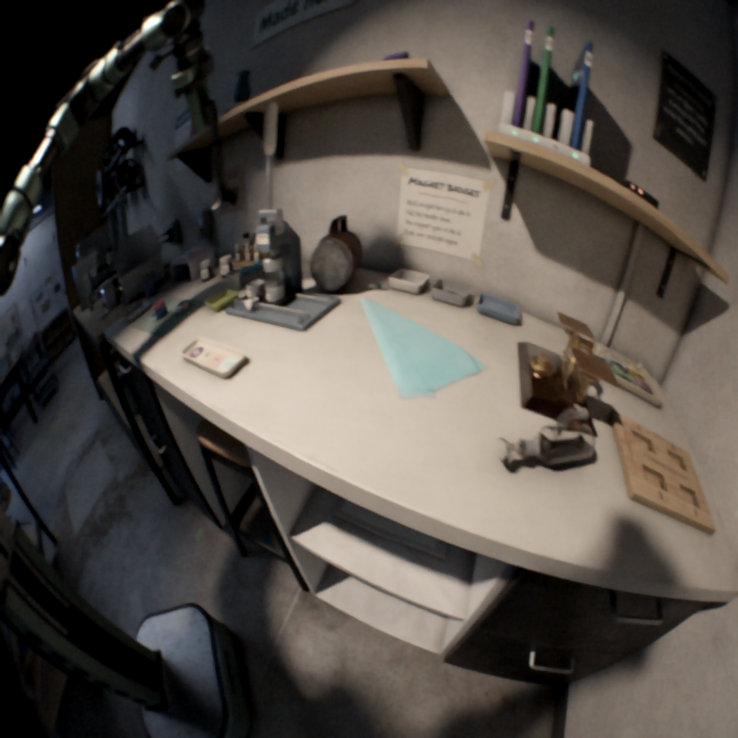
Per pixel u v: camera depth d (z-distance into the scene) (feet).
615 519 1.017
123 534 2.568
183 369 1.259
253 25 1.040
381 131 1.906
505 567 1.295
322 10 1.073
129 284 1.951
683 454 1.365
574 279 2.177
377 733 2.246
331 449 1.070
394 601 3.048
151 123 1.588
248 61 1.375
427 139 1.880
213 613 2.600
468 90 1.534
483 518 0.966
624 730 1.283
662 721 0.948
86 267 1.860
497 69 1.351
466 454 1.161
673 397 2.047
